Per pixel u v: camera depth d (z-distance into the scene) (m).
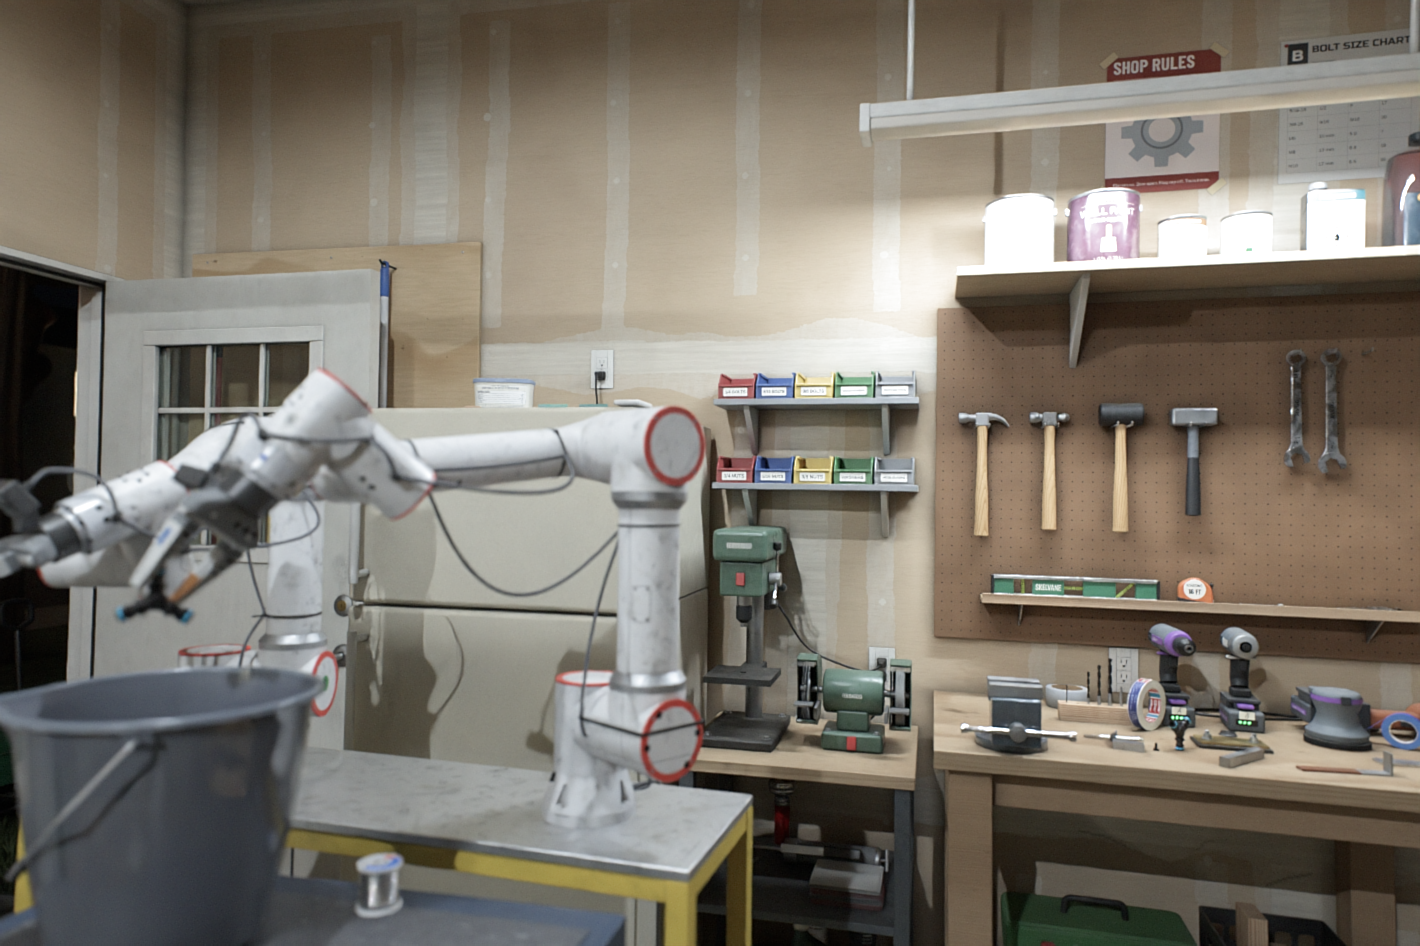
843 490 2.602
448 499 2.156
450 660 2.145
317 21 3.119
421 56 3.028
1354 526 2.368
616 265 2.859
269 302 2.762
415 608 2.180
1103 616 2.495
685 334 2.803
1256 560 2.415
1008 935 2.294
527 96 2.940
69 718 1.108
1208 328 2.454
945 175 2.639
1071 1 2.574
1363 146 2.403
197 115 3.218
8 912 3.233
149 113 3.085
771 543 2.419
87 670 2.949
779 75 2.756
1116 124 2.538
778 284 2.741
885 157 2.678
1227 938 2.278
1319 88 1.988
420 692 2.160
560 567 2.089
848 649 2.669
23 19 2.676
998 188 2.605
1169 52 2.514
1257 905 2.418
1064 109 2.102
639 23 2.860
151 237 3.091
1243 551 2.423
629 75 2.863
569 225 2.897
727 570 2.398
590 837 1.399
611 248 2.864
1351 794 1.813
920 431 2.637
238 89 3.183
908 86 2.218
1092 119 2.122
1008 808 2.560
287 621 1.693
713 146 2.797
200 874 0.980
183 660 1.688
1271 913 2.410
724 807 1.541
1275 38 2.457
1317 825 1.893
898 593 2.640
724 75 2.794
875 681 2.345
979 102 2.137
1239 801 1.926
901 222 2.664
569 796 1.450
